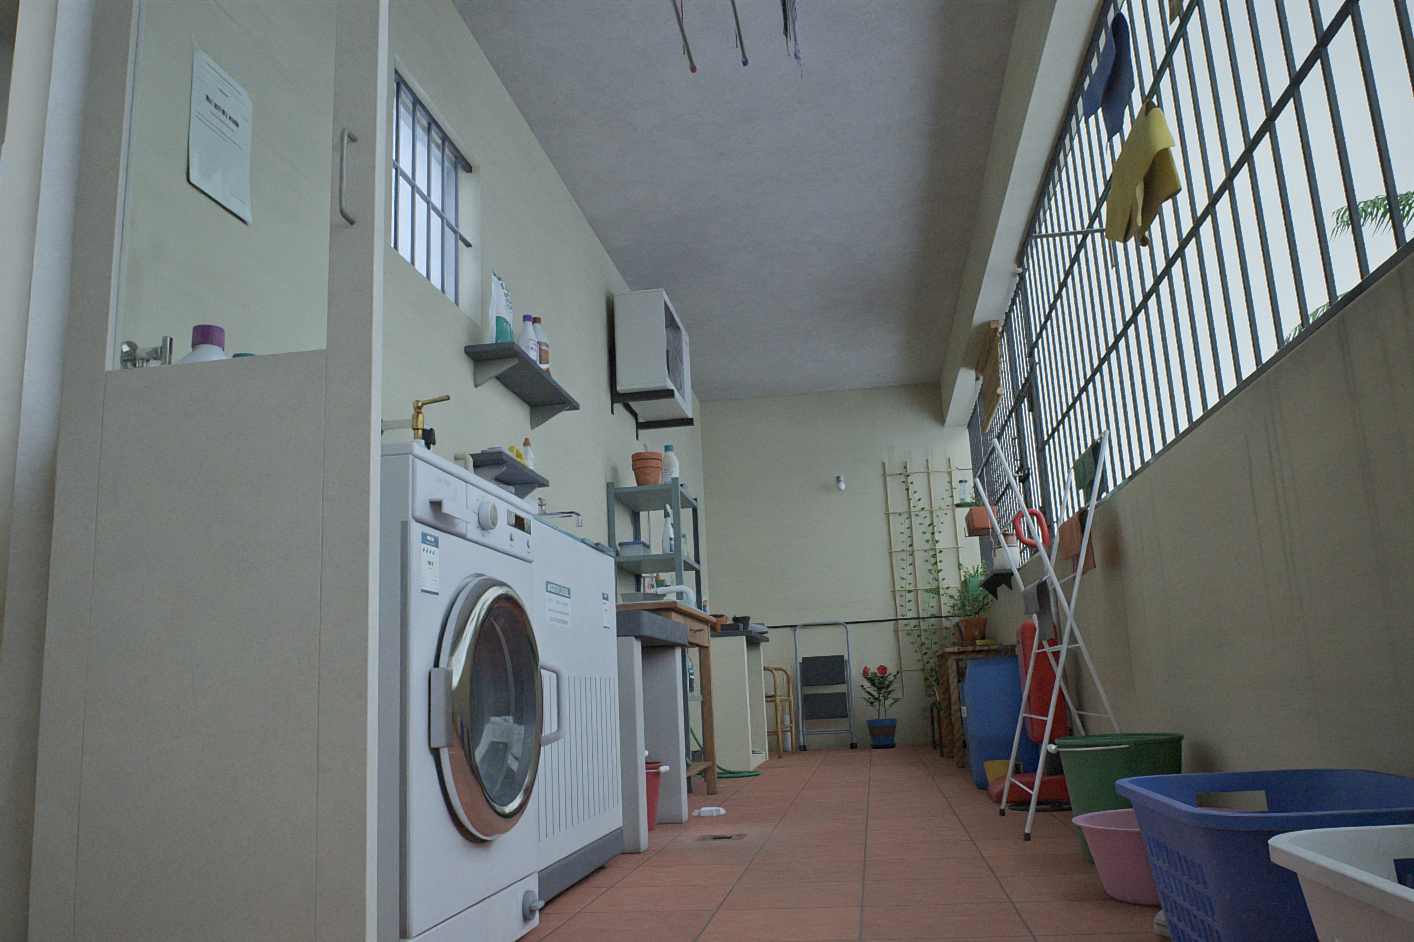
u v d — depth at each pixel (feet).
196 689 5.058
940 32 12.796
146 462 5.323
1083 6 10.457
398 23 10.256
